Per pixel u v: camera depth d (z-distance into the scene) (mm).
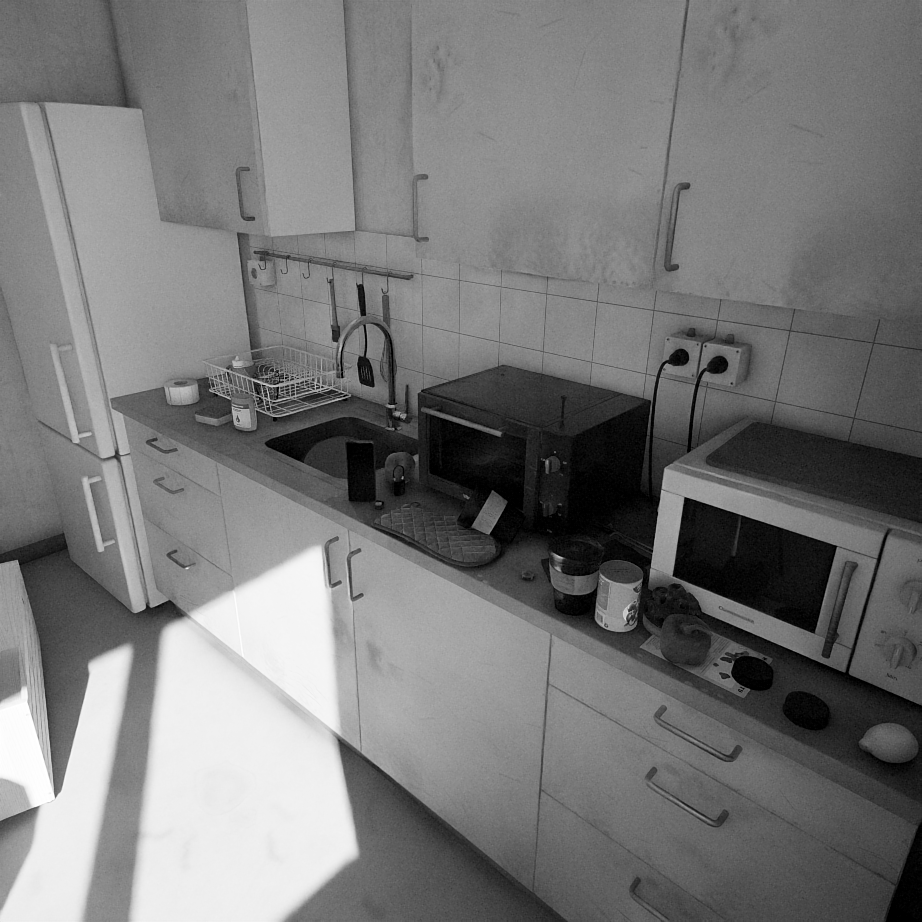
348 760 2102
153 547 2589
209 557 2281
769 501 1122
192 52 1942
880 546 1032
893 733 964
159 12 1988
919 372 1292
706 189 1133
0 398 2845
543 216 1348
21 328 2568
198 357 2589
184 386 2297
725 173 1107
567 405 1562
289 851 1832
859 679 1134
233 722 2238
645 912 1375
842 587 1041
